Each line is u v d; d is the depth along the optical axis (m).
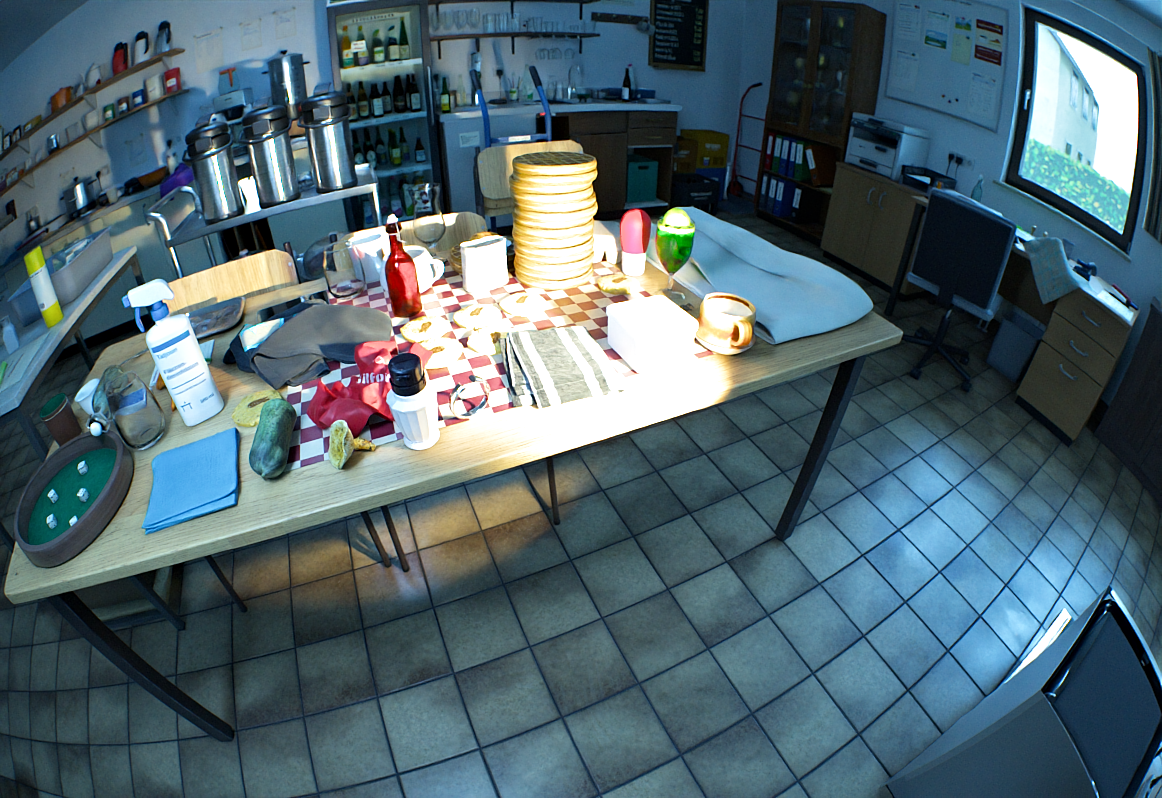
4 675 0.698
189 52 2.111
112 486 0.528
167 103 2.241
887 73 2.622
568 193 0.930
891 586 1.271
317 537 1.417
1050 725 0.419
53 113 1.551
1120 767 0.263
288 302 1.019
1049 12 1.219
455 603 1.269
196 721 0.787
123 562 0.473
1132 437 1.498
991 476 1.597
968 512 1.465
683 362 0.829
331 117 1.320
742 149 4.297
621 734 1.001
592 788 0.902
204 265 2.597
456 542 1.429
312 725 0.966
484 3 2.837
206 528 0.534
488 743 0.979
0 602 0.923
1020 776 0.450
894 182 2.558
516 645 1.180
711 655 1.153
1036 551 1.291
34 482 0.514
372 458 0.645
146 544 0.501
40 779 0.487
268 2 2.188
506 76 3.250
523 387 0.756
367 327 0.897
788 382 2.079
